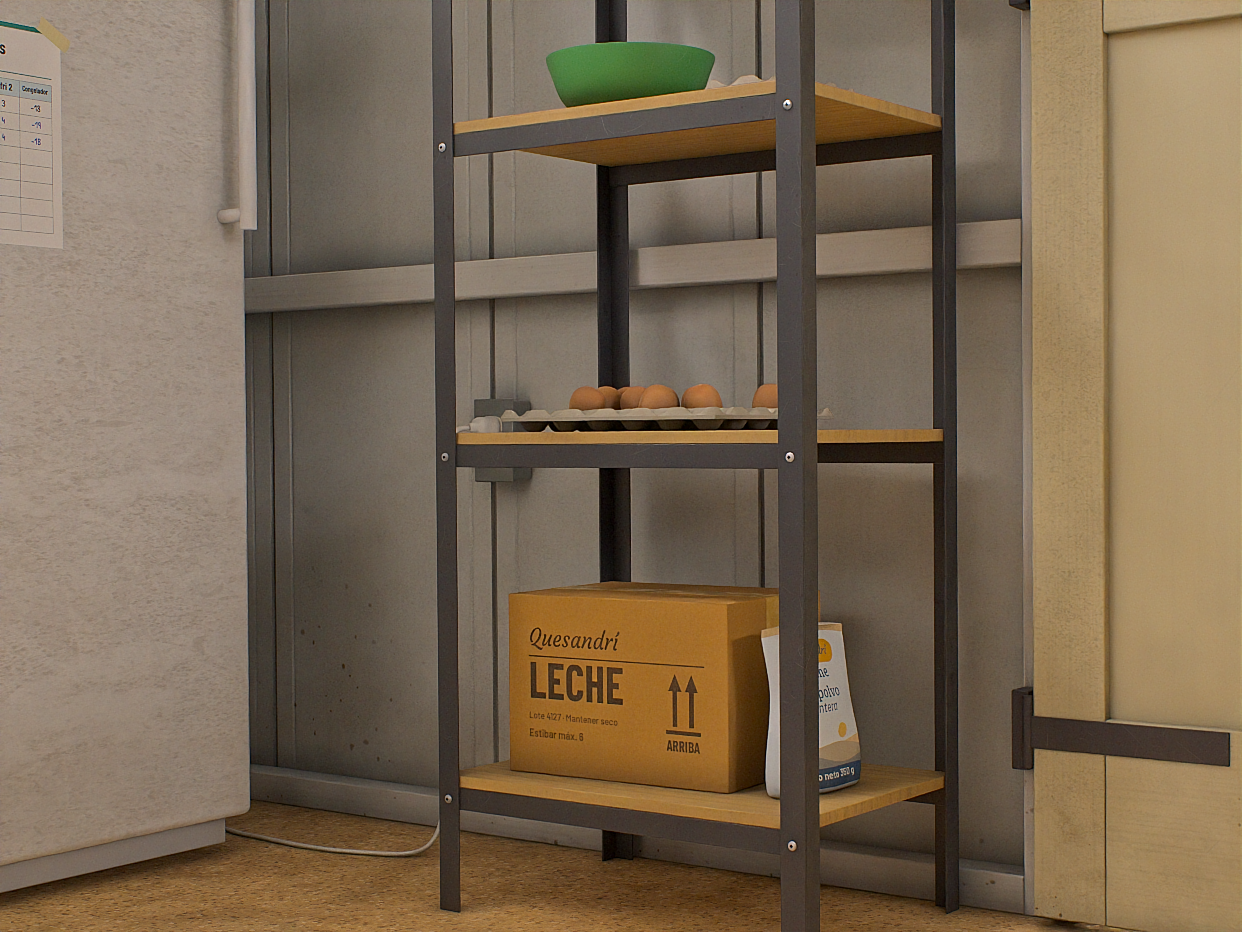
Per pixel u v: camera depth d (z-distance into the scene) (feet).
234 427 8.545
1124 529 7.081
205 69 8.403
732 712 7.140
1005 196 7.611
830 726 7.134
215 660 8.464
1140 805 7.019
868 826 8.023
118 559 8.042
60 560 7.810
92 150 7.927
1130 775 7.039
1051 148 7.170
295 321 9.919
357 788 9.501
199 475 8.387
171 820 8.272
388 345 9.546
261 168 10.043
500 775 7.556
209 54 8.421
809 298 6.641
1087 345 7.102
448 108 7.510
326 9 9.749
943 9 7.415
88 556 7.920
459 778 7.560
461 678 9.309
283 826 9.261
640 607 7.312
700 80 7.528
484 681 9.225
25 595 7.678
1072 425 7.142
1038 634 7.237
